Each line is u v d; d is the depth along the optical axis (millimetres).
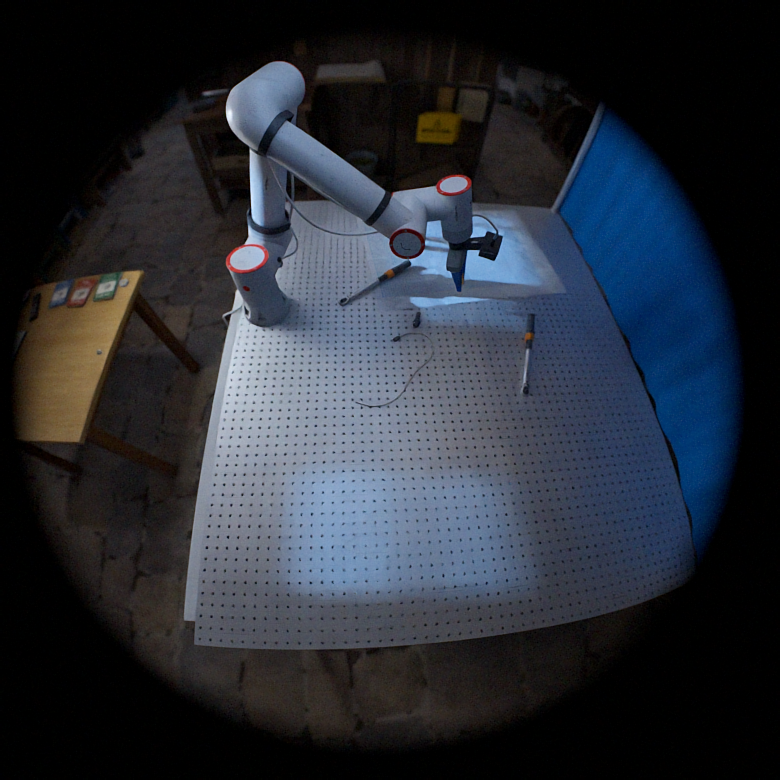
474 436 855
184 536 1503
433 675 1277
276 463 804
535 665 1289
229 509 749
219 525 736
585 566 711
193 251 2419
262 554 707
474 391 917
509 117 3878
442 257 1165
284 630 638
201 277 2291
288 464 804
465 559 718
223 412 861
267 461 806
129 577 1390
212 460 803
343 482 801
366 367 941
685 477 794
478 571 706
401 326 1014
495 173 3096
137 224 2591
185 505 1571
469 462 822
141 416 1777
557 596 681
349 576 695
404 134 2620
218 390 894
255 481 782
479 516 762
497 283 1116
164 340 1608
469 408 892
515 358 974
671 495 789
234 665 1257
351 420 864
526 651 1320
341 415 869
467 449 838
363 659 1303
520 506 775
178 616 1337
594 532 747
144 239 2490
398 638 640
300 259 1137
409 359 959
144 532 1499
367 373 932
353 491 792
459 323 1028
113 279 1257
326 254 1152
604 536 743
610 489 797
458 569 707
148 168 3062
